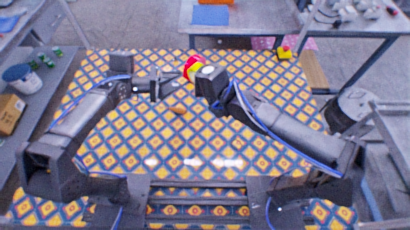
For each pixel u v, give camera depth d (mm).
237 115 467
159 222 688
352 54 2335
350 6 1225
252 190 743
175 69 1149
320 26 1212
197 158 850
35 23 1454
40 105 1694
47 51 2091
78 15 2799
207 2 1358
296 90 1063
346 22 1238
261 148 876
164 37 2507
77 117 423
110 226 676
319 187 390
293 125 398
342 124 1421
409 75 2146
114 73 548
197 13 1288
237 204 721
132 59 568
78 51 2361
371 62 1453
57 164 343
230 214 730
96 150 869
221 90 479
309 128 390
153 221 690
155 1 3009
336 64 2238
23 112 1644
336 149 353
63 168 359
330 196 390
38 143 365
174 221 690
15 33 1259
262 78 1111
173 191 775
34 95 1756
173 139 900
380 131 879
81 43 2446
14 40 1253
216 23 1224
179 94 1046
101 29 2608
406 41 2480
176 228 707
